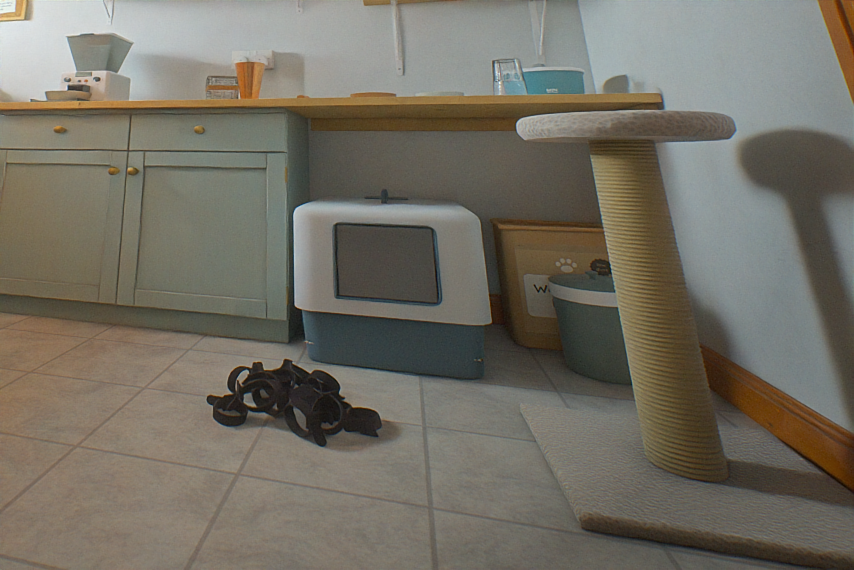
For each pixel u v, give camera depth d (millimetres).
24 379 1139
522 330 1408
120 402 1039
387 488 777
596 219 1628
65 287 1571
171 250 1530
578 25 1810
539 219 1667
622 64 1515
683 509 711
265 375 1103
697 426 795
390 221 1291
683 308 846
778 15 889
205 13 2195
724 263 1096
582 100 1341
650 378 836
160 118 1656
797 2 845
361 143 1876
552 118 927
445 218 1265
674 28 1220
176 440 901
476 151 1773
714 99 1087
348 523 700
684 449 791
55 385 1111
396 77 1915
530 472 824
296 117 1727
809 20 824
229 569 617
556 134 922
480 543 667
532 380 1182
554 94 1363
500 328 1559
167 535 671
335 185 1856
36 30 2391
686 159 1212
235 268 1469
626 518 691
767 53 922
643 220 889
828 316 831
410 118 1831
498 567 628
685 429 797
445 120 1800
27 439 895
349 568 622
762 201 965
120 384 1122
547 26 1835
